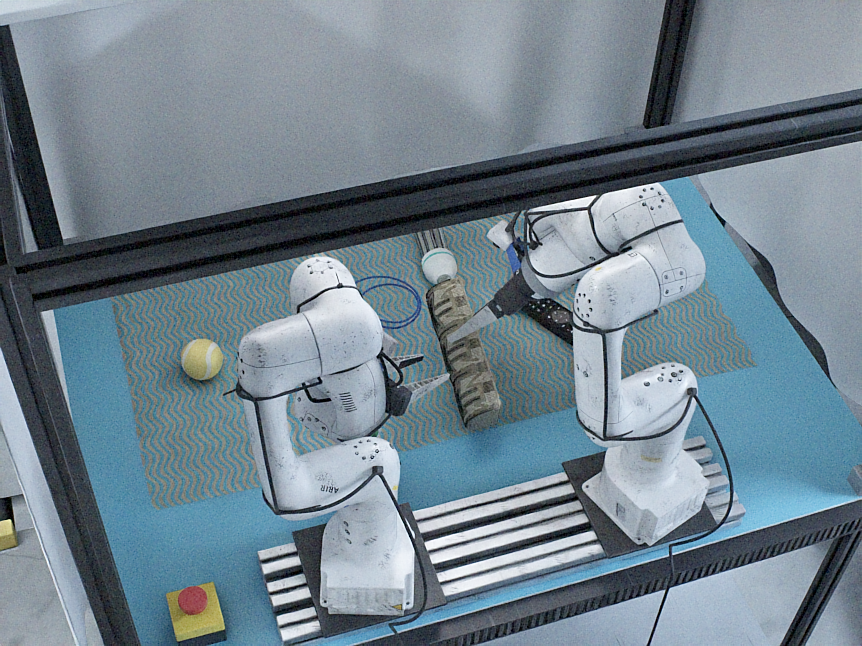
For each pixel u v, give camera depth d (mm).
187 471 1941
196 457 1959
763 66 2109
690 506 1809
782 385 2082
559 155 1216
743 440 2003
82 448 1967
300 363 1446
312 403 1678
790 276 2172
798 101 1283
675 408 1657
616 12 2282
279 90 2194
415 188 1186
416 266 2252
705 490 1810
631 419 1627
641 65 2408
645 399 1639
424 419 2019
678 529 1833
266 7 2060
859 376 2027
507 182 1187
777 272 2243
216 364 2032
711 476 1914
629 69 2404
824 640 2759
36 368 1165
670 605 2560
